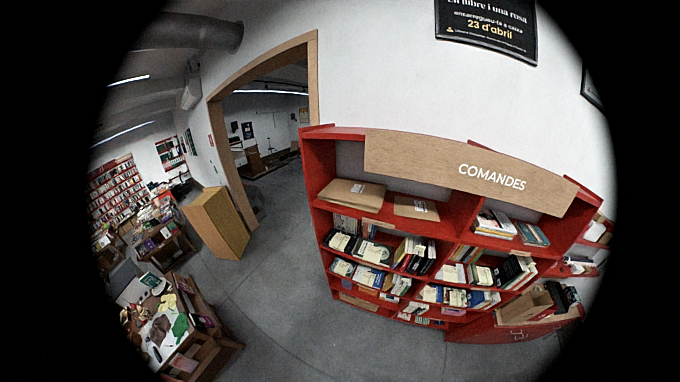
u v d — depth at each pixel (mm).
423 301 821
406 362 841
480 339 653
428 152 379
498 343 625
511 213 548
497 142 468
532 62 186
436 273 679
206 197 1550
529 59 188
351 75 603
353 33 473
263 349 880
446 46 366
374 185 770
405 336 1099
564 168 281
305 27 506
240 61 750
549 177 208
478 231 478
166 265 1189
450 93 474
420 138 370
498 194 328
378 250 844
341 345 1052
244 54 704
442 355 817
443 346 903
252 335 983
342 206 686
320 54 584
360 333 1173
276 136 6065
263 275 1726
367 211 634
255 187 3041
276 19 497
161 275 1085
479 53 315
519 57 214
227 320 1034
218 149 1576
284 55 677
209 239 1559
